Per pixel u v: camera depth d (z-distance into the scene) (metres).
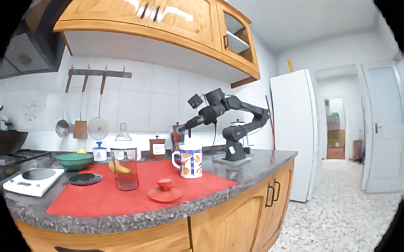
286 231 0.811
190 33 0.559
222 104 0.580
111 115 0.614
